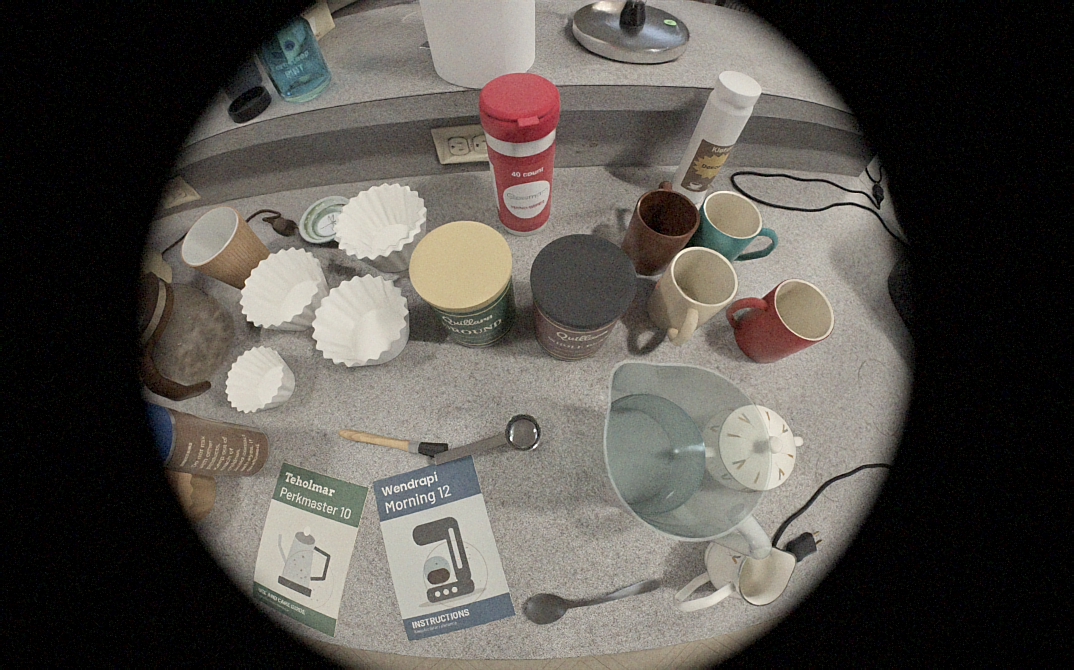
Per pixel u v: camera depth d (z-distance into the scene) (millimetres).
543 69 429
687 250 394
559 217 535
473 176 573
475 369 444
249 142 447
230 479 392
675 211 452
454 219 538
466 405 426
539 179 419
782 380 427
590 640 325
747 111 377
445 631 329
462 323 372
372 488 390
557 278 340
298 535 367
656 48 410
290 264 472
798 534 354
